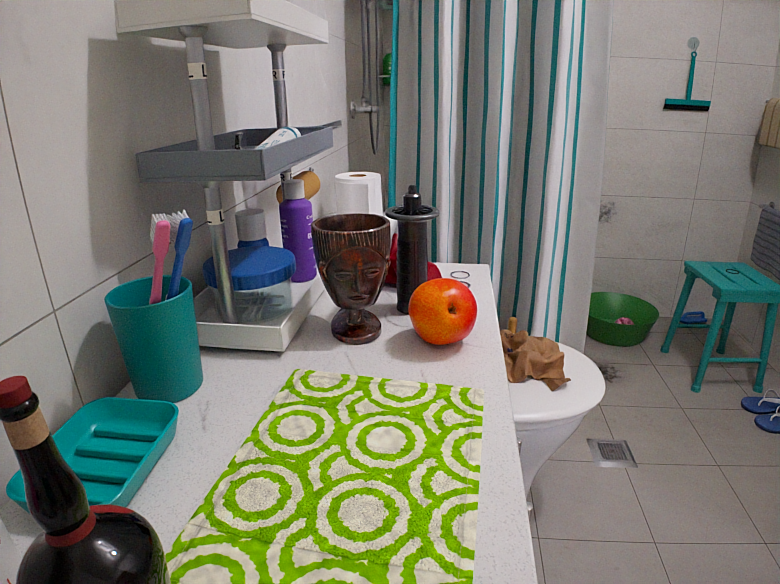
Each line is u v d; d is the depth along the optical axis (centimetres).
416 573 26.7
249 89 74.3
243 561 27.5
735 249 216.5
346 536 29.2
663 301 231.3
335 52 126.1
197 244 61.3
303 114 102.1
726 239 215.5
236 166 43.0
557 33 110.9
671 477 135.9
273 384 45.8
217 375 47.3
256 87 77.0
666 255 222.6
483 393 43.2
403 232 55.8
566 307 148.7
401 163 138.7
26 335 35.0
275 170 45.4
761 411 159.6
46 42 34.8
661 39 188.5
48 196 36.7
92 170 41.6
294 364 49.1
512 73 123.5
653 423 159.4
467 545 28.5
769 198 192.7
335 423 39.6
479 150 133.2
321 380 45.5
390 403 42.0
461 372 47.2
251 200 77.6
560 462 144.6
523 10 121.5
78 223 40.3
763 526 116.4
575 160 133.3
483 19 120.3
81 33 38.5
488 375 46.6
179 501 32.3
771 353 188.8
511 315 153.6
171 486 33.6
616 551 114.1
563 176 128.5
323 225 53.8
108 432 37.7
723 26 182.4
